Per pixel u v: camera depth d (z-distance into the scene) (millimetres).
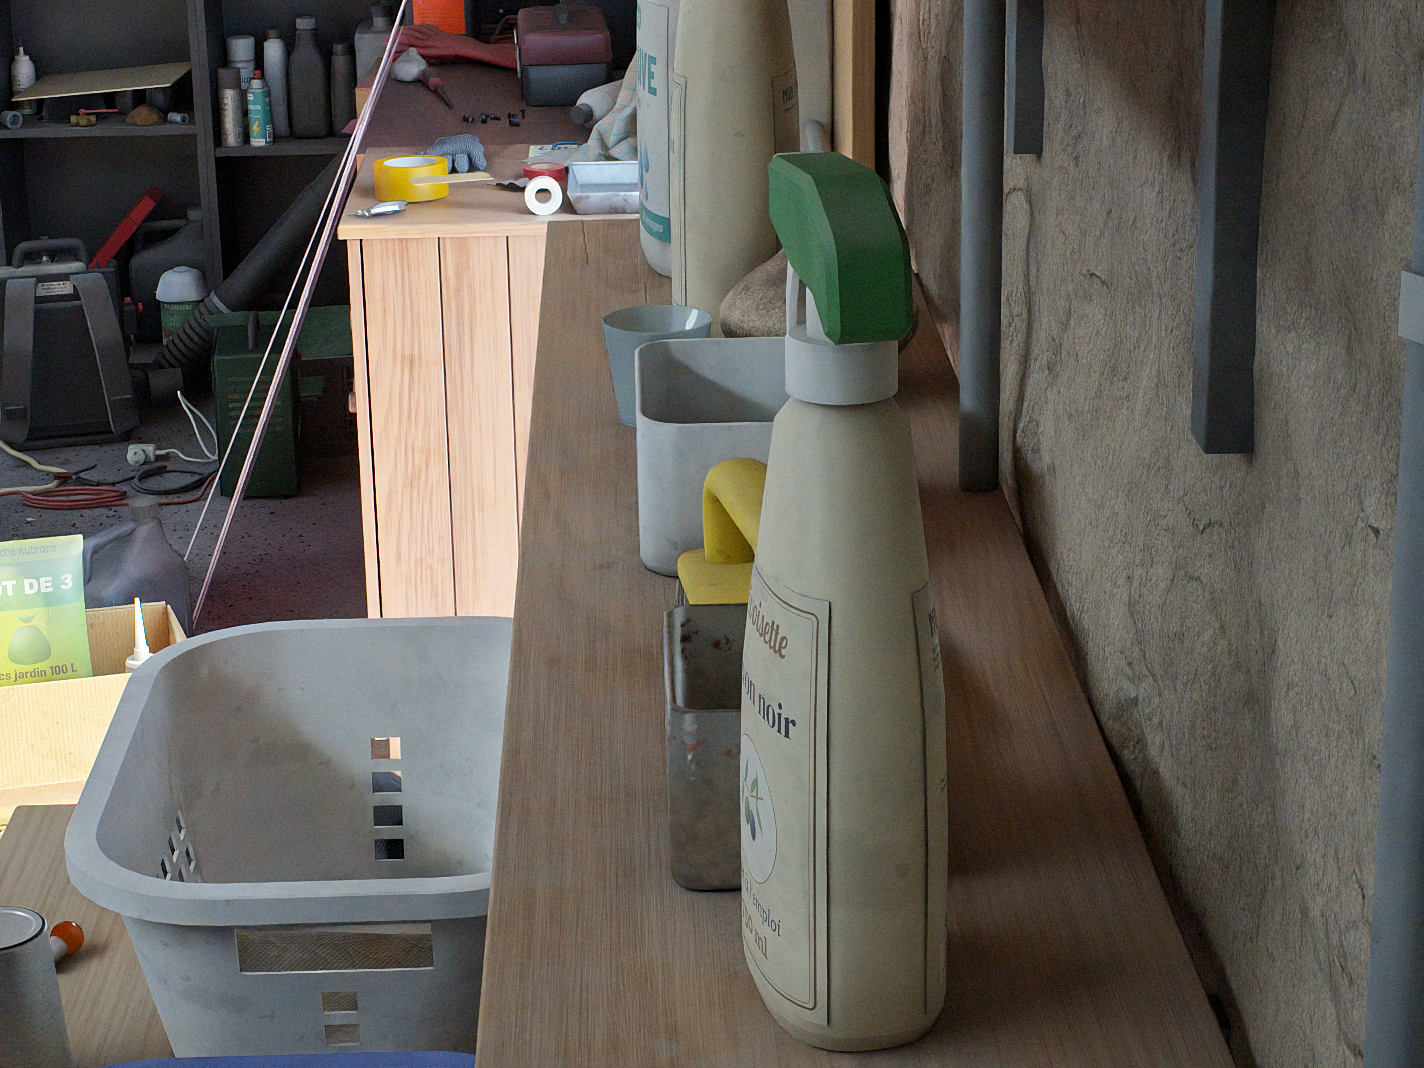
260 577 5466
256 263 6426
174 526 5747
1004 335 1541
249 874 2040
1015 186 1511
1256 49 903
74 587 4552
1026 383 1476
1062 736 1193
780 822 935
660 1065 945
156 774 1913
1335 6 830
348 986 1705
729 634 1144
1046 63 1366
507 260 4321
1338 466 818
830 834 922
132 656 4467
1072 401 1295
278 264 6429
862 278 877
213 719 2027
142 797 1864
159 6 6613
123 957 2026
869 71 2186
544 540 1432
